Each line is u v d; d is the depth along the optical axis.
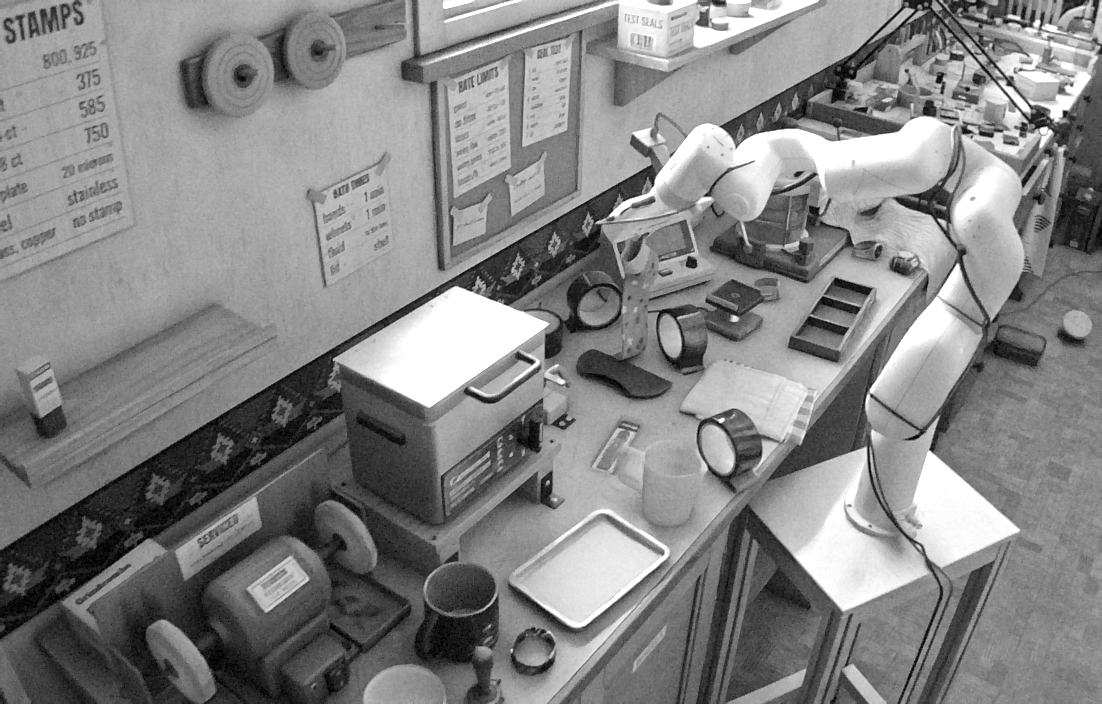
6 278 0.999
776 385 1.669
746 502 1.474
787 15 2.015
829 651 1.458
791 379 1.693
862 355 1.784
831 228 2.156
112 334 1.148
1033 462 2.893
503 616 1.246
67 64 0.972
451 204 1.595
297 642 1.095
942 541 1.526
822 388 1.686
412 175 1.507
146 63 1.057
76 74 0.986
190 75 1.094
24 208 0.990
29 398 0.992
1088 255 4.120
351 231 1.434
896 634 2.327
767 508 1.595
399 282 1.570
